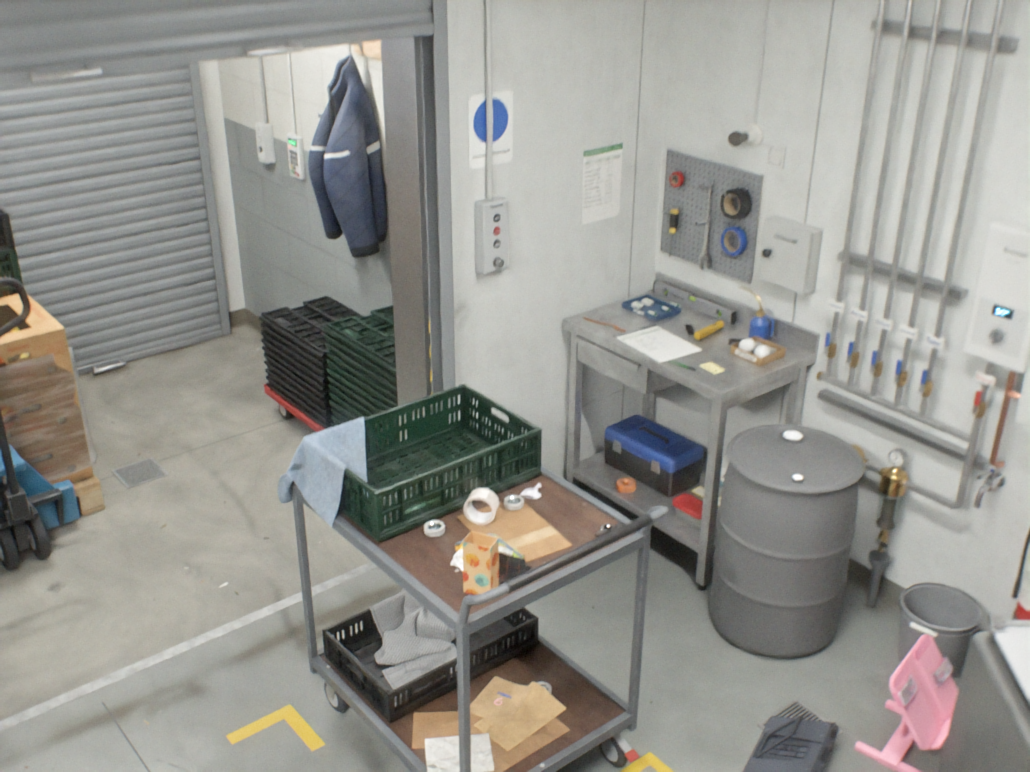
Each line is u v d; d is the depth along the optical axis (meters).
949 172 3.615
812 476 3.761
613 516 3.252
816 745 3.556
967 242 3.635
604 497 5.003
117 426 5.578
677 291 4.676
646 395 4.996
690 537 4.369
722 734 3.690
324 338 5.205
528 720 3.447
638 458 4.690
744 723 3.737
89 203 5.832
